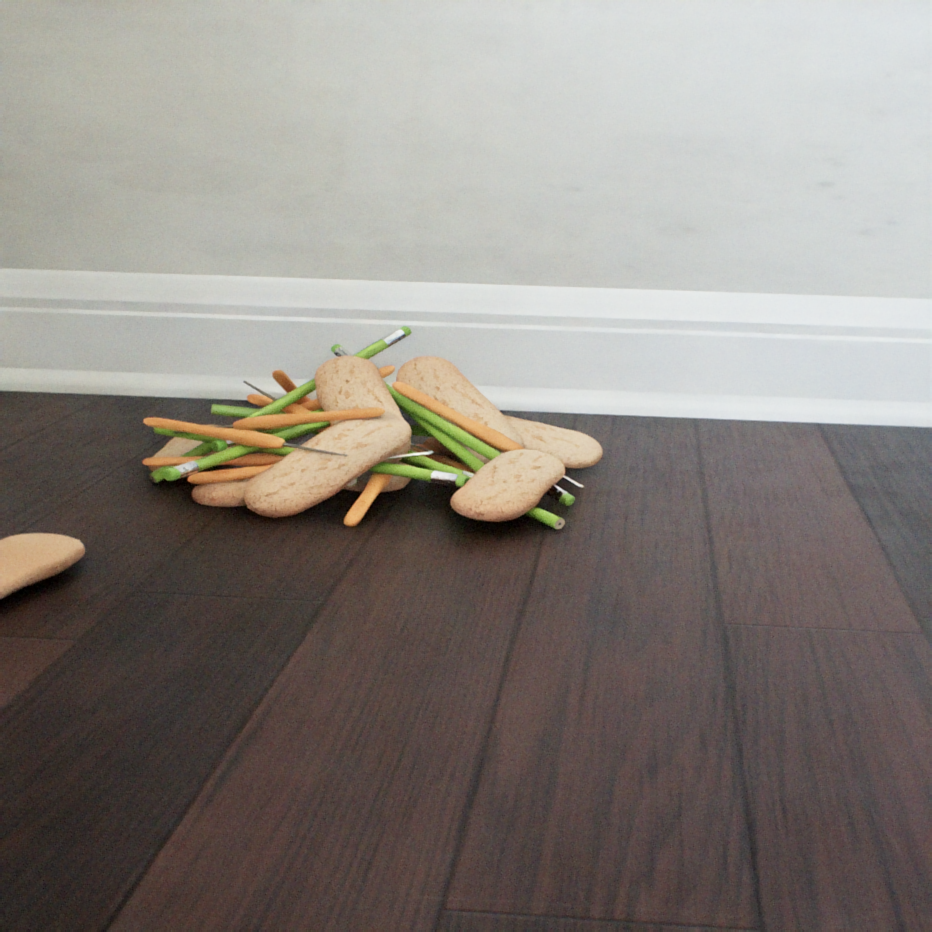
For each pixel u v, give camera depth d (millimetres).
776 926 466
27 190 1277
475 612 751
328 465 925
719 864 504
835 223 1228
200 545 854
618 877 494
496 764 577
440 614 747
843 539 898
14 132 1266
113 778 557
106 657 678
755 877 496
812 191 1224
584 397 1260
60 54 1247
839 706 642
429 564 829
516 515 892
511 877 492
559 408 1259
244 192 1262
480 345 1265
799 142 1215
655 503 971
